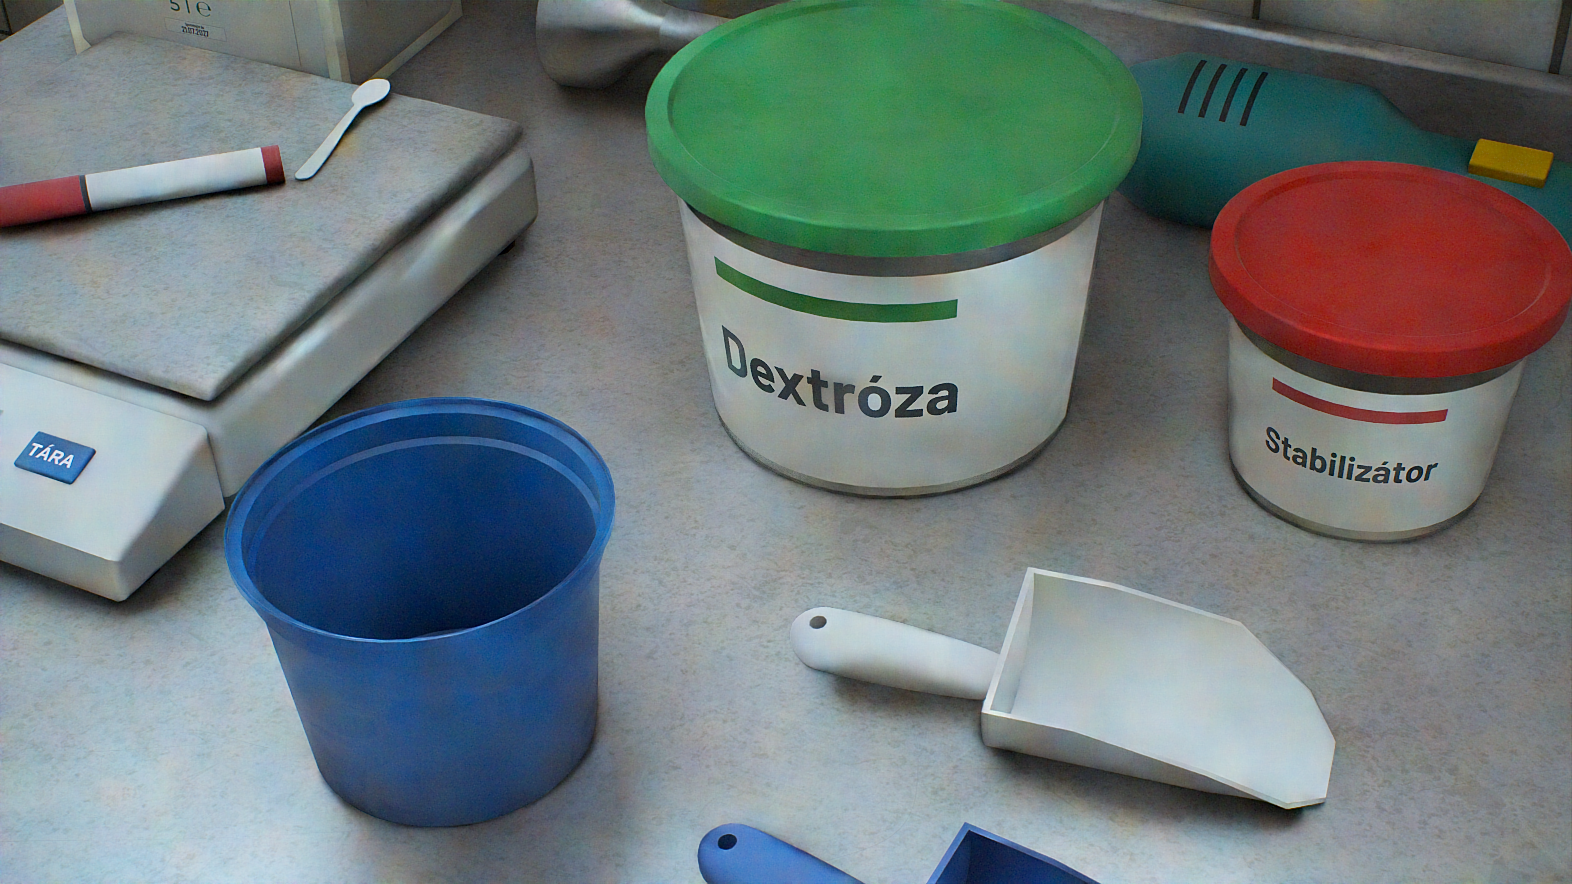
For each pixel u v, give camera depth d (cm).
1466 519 88.3
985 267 82.6
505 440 79.5
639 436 94.2
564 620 72.8
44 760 79.4
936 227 79.8
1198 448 92.5
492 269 105.3
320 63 116.8
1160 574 86.0
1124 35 113.7
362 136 103.0
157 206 98.3
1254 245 85.6
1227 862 74.0
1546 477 90.3
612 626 84.4
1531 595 84.5
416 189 98.9
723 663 82.6
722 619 84.6
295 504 77.5
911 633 79.4
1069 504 89.7
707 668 82.4
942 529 88.6
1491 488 89.8
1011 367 86.9
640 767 78.3
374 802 75.8
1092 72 89.5
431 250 98.6
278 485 76.8
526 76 121.2
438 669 70.6
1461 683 80.7
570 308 102.4
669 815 76.4
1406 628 83.1
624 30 115.2
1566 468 90.7
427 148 101.9
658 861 74.7
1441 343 79.5
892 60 90.8
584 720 77.5
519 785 75.8
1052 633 80.5
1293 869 73.7
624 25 115.1
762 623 84.3
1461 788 76.4
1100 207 86.2
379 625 82.7
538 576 81.9
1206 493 90.0
